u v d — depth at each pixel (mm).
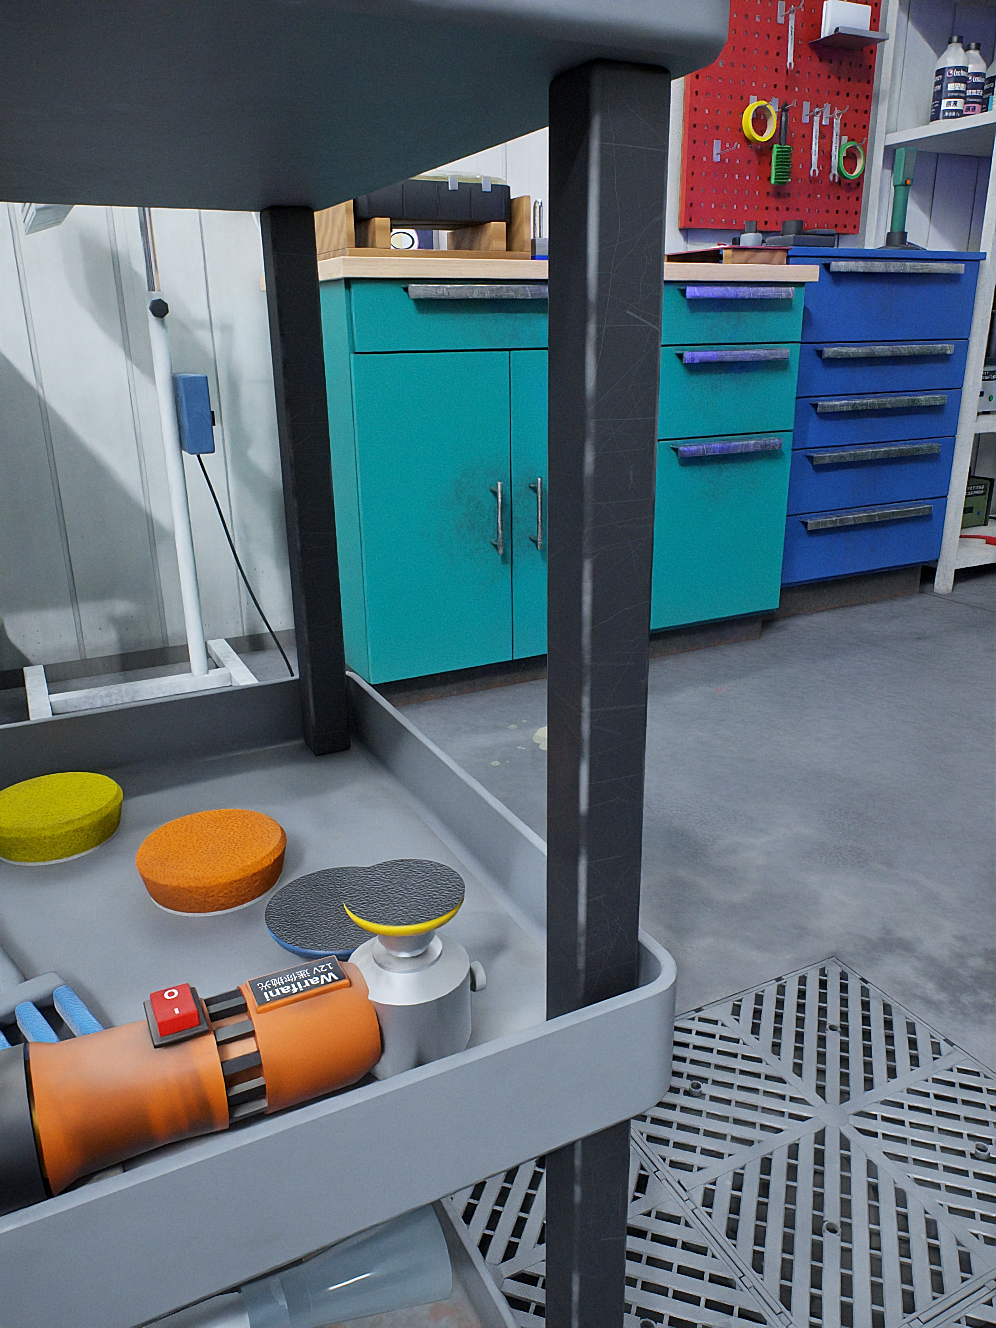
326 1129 317
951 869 1456
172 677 2081
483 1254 895
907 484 2719
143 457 2255
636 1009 367
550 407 323
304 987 367
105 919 505
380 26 243
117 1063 337
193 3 224
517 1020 426
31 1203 326
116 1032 349
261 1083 351
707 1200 938
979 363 2725
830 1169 943
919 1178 934
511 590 2108
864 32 2601
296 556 649
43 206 1558
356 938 452
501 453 1997
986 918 1335
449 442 1939
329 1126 317
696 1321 801
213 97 313
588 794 347
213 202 563
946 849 1512
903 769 1785
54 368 2118
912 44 2882
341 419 1915
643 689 345
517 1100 352
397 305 1814
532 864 483
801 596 2738
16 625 2231
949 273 2566
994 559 3004
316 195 540
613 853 361
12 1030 425
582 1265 421
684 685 2220
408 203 1824
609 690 338
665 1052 384
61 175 460
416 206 1832
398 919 363
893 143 2848
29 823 553
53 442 2159
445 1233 723
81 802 577
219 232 2188
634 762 352
